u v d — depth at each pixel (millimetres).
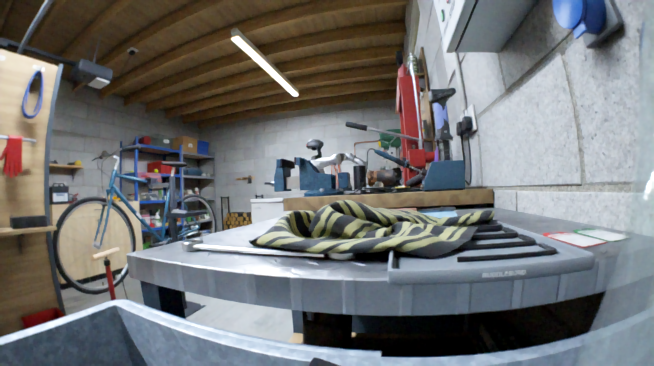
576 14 156
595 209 228
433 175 664
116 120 2849
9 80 553
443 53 939
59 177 2019
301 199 730
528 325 382
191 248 260
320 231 307
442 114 771
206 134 4680
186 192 3856
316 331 387
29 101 712
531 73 361
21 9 697
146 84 2746
